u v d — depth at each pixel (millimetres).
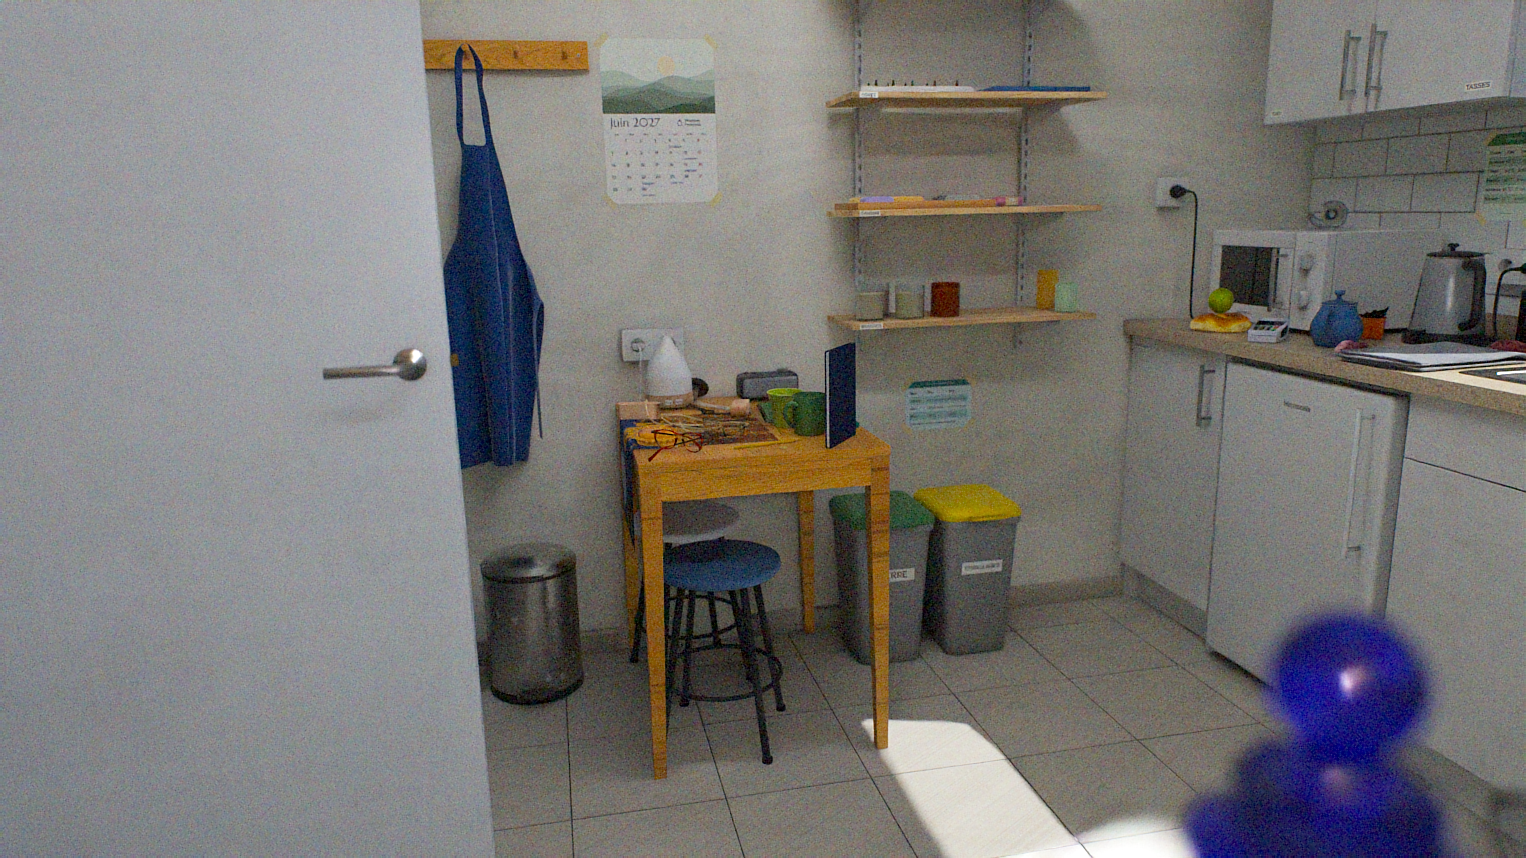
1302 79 2742
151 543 1568
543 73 2610
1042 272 2894
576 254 2721
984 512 2786
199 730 1644
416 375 1607
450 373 1627
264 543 1609
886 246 2898
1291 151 3106
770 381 2786
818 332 2908
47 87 1414
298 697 1672
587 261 2731
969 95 2581
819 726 2515
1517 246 2488
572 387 2792
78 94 1424
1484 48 2211
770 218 2811
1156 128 2997
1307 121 2767
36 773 1596
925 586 3008
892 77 2801
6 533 1516
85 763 1611
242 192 1500
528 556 2640
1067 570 3246
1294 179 3128
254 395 1561
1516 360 2165
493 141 2618
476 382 2664
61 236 1455
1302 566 2435
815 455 2210
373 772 1729
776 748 2417
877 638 2337
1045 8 2744
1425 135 2727
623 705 2644
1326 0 2641
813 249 2855
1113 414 3164
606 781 2293
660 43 2654
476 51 2548
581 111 2649
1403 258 2640
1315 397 2356
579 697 2692
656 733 2270
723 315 2840
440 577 1689
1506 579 1927
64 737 1595
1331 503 2329
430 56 2528
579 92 2638
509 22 2568
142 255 1485
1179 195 2976
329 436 1600
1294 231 2734
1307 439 2391
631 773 2323
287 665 1657
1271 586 2547
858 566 2762
